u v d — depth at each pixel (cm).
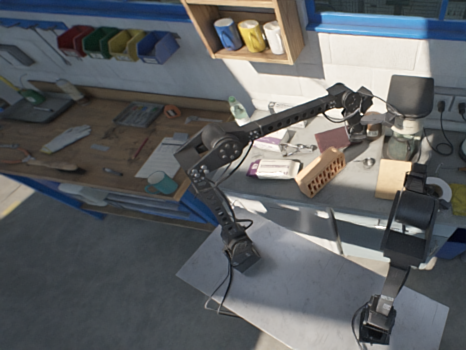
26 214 213.3
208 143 53.6
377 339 69.9
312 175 101.9
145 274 182.5
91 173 127.1
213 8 99.1
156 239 197.7
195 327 162.6
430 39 97.4
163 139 139.2
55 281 181.2
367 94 77.9
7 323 166.5
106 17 115.2
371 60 109.3
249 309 84.3
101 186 122.9
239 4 84.4
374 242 143.8
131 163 130.3
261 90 135.2
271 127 64.3
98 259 189.6
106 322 165.4
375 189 111.8
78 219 209.4
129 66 138.1
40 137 142.9
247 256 86.9
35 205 218.2
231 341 157.8
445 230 112.7
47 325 165.3
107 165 129.9
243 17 102.3
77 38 114.9
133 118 149.5
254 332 160.2
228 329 161.5
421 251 41.1
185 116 150.2
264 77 127.6
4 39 138.0
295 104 126.8
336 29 99.7
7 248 196.3
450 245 155.3
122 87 153.7
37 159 133.4
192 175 52.3
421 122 95.0
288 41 93.1
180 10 109.3
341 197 109.8
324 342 78.5
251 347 155.7
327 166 105.8
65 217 210.8
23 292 177.4
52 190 175.2
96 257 190.6
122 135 142.2
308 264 92.3
